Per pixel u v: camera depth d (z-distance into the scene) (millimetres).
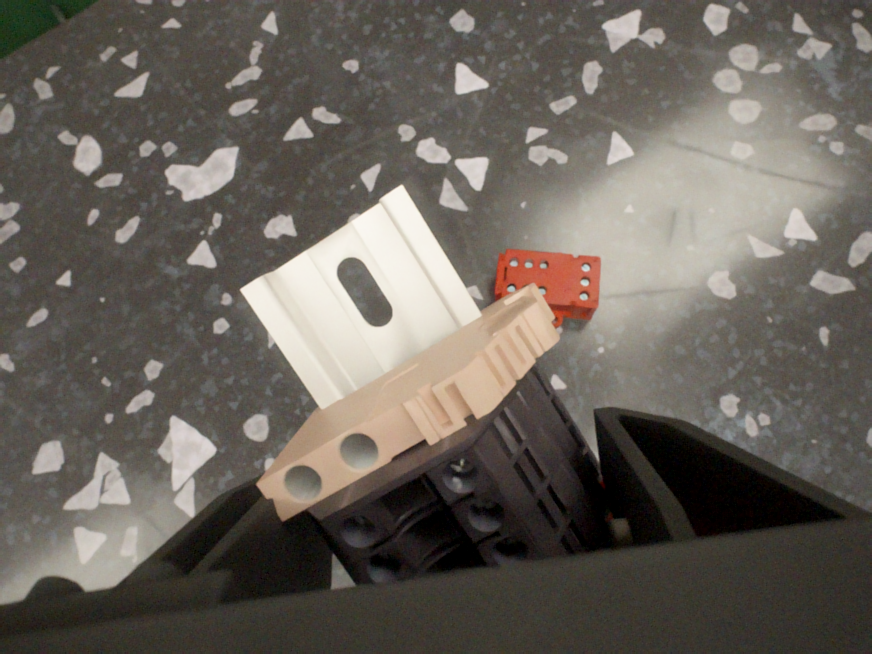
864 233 355
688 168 377
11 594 342
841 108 379
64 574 343
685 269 359
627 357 348
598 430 96
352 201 391
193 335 375
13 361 381
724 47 398
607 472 94
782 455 326
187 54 436
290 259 384
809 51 391
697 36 402
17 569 346
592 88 398
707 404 337
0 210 413
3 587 344
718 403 336
